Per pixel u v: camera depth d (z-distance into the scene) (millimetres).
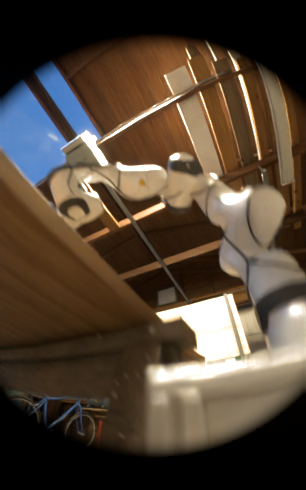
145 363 316
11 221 212
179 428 108
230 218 447
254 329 2630
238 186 2015
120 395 281
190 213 2983
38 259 256
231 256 445
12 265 281
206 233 3200
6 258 256
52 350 459
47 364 466
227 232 468
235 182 1985
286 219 2203
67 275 278
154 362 309
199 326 1541
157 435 104
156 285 4385
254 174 1915
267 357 2291
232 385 113
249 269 357
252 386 109
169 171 632
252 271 347
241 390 116
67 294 313
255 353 2402
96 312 351
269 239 409
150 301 4140
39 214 212
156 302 4042
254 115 1537
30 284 314
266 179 1604
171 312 1765
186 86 1418
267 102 1449
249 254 422
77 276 279
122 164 2686
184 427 103
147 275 4446
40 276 282
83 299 322
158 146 2332
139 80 1813
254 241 410
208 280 3697
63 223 246
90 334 448
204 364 1118
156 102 1945
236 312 1472
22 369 498
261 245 400
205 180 605
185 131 2098
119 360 377
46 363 471
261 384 108
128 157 2573
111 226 2237
